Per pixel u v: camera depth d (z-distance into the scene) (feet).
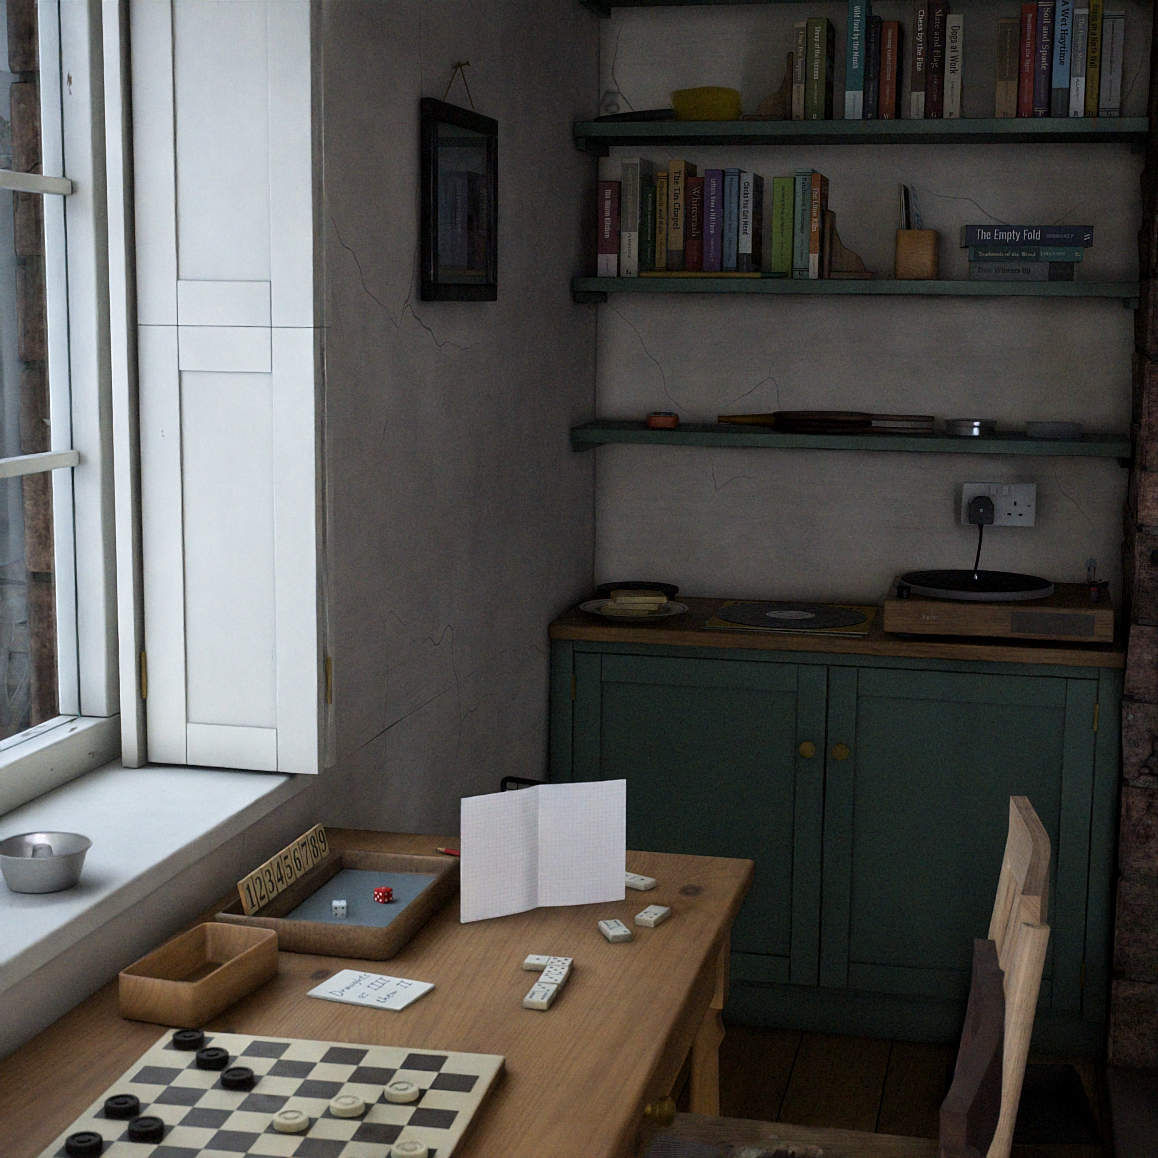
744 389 13.006
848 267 12.290
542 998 6.093
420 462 9.418
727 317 12.956
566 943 6.704
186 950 6.316
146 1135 5.002
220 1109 5.201
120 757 8.098
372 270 8.611
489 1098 5.401
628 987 6.283
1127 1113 10.918
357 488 8.529
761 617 12.247
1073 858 11.635
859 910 12.009
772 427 12.519
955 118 11.665
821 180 12.037
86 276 7.761
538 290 11.555
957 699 11.656
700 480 13.168
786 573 13.122
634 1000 6.167
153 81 7.506
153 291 7.633
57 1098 5.369
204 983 5.890
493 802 6.906
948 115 11.747
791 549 13.094
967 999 11.910
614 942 6.720
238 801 7.417
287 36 7.347
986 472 12.716
